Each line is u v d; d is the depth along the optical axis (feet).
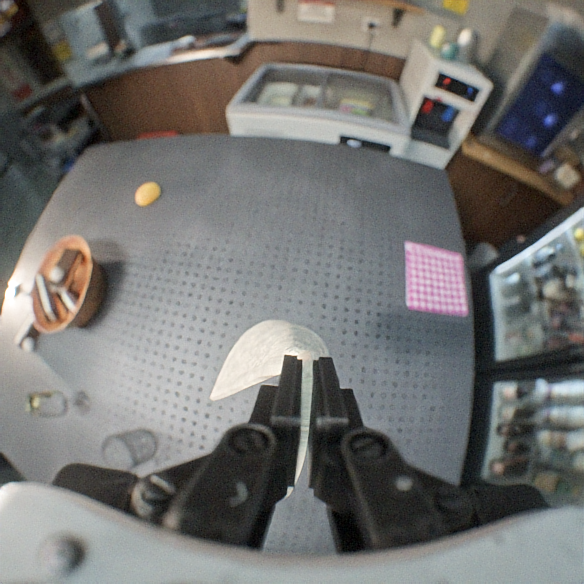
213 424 1.408
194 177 2.150
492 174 3.135
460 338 1.615
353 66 3.422
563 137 1.983
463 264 1.855
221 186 2.097
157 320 1.650
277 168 2.178
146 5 5.997
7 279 4.838
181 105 4.722
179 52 3.040
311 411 0.242
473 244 5.306
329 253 1.853
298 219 1.962
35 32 1.710
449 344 1.601
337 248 1.870
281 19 2.696
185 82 4.089
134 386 1.469
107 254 1.850
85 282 1.726
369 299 1.726
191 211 1.997
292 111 2.721
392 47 2.837
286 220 1.958
